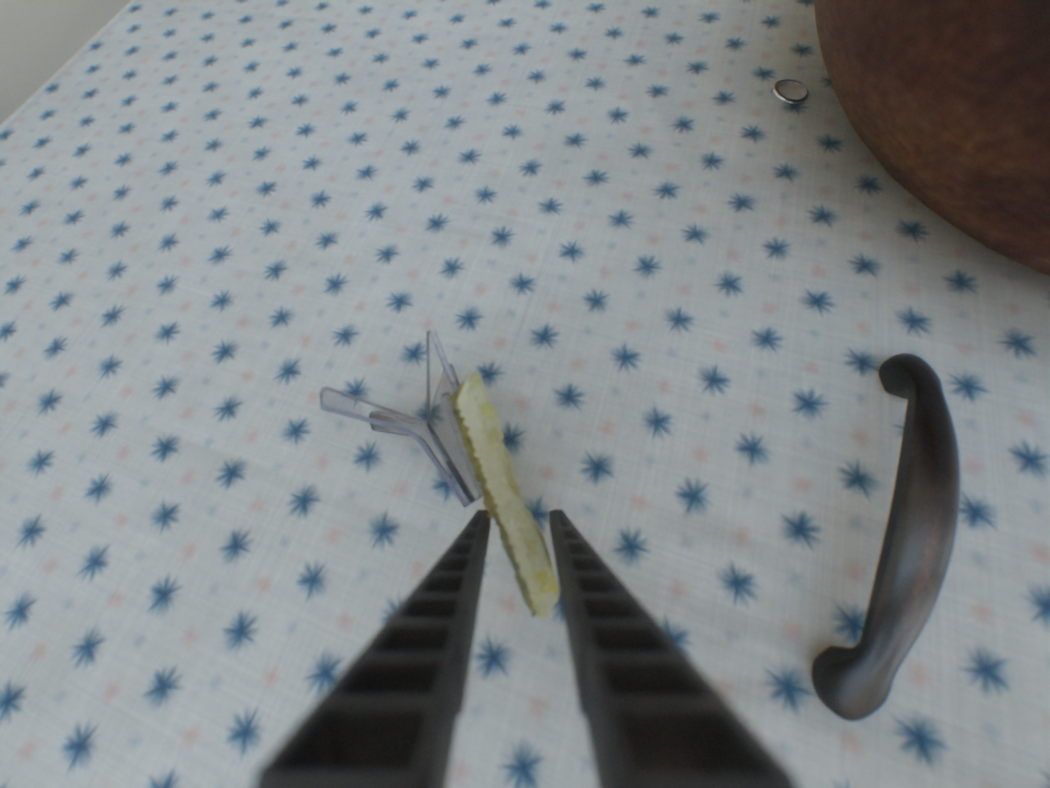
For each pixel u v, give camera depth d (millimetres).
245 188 245
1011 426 156
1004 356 166
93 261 234
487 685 141
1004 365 164
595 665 64
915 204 196
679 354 179
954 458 130
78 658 156
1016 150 121
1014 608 135
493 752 134
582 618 77
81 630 160
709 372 175
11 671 157
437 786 53
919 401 143
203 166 256
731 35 255
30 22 330
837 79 178
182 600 160
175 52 308
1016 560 140
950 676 130
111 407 197
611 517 157
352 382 189
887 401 163
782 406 167
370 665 66
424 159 240
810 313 181
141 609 161
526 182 225
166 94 289
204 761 140
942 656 132
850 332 176
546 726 135
